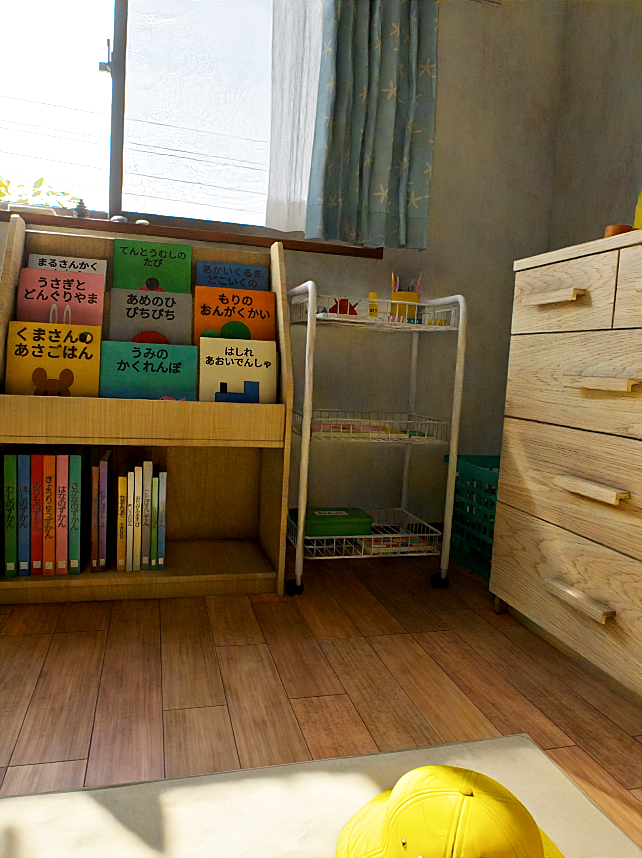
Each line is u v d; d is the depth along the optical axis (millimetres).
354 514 1681
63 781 793
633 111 1663
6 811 726
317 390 1871
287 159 1744
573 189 1904
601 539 1083
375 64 1645
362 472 1941
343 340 1874
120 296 1476
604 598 1071
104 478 1394
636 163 1650
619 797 817
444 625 1357
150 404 1351
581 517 1135
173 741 892
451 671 1149
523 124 1948
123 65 1693
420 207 1766
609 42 1756
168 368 1425
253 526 1755
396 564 1764
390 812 666
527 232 1996
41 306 1425
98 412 1324
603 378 1048
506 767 863
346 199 1732
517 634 1328
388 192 1732
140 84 1783
